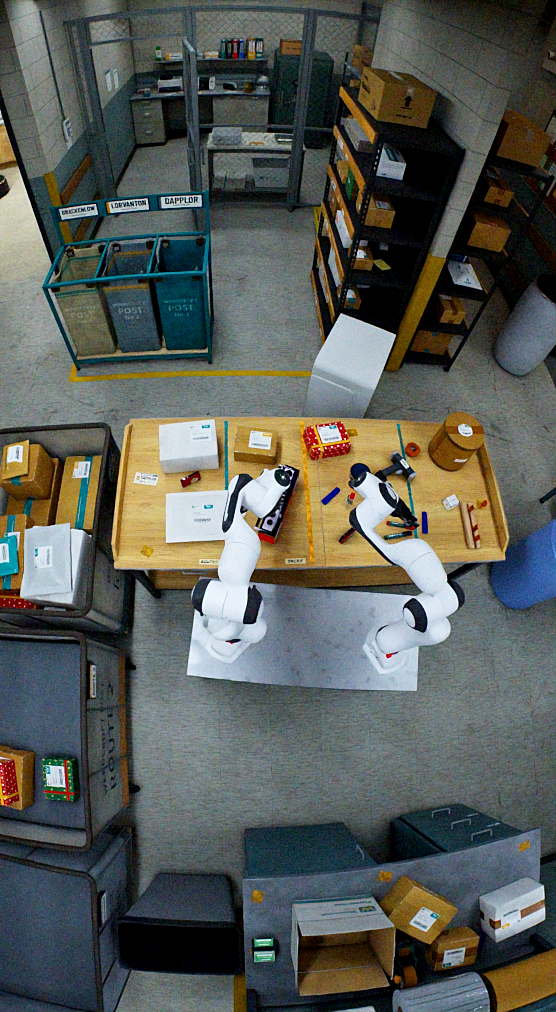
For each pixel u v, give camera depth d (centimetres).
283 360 349.8
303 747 240.3
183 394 333.0
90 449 237.3
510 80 124.0
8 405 326.7
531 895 120.4
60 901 140.8
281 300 379.4
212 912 153.4
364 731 244.5
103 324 301.3
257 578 257.6
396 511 158.8
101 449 237.3
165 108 495.2
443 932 124.3
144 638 262.6
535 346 317.5
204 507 197.4
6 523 205.7
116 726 204.4
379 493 145.5
